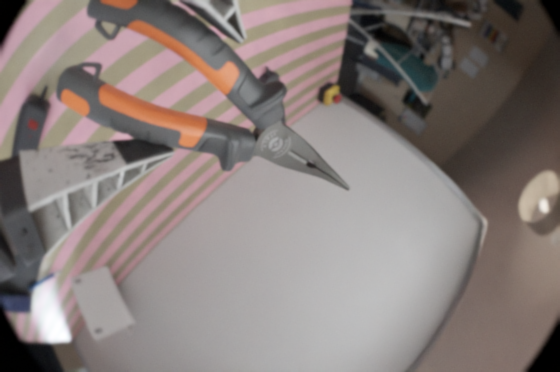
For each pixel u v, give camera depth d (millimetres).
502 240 665
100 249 308
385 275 462
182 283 462
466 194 1567
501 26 633
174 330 387
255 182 608
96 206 53
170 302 430
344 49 2237
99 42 121
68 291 223
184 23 53
